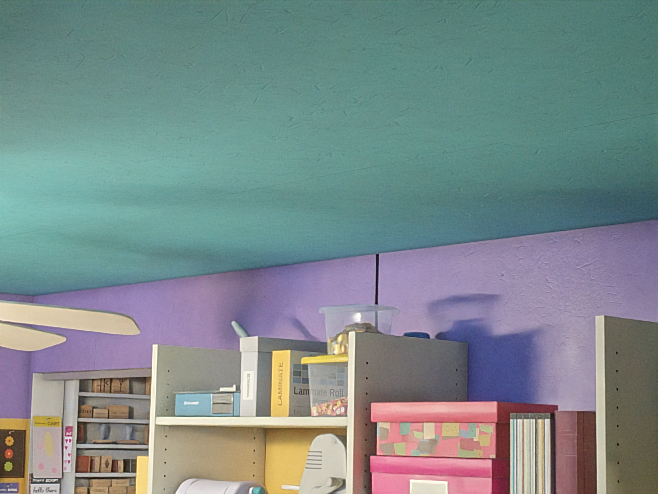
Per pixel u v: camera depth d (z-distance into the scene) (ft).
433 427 8.707
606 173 7.427
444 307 10.178
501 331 9.747
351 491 9.008
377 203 8.500
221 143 6.863
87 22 4.902
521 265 9.682
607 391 7.639
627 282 9.003
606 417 7.609
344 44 5.111
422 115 6.195
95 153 7.165
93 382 14.877
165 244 10.481
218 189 8.129
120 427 15.137
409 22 4.828
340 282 11.047
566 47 5.094
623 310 9.001
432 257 10.328
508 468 8.378
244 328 10.893
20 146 7.028
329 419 9.262
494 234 9.660
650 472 7.860
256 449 11.413
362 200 8.404
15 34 5.066
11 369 14.282
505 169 7.373
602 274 9.158
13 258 11.487
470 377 9.911
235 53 5.259
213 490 10.437
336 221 9.226
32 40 5.139
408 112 6.144
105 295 13.542
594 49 5.113
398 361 9.426
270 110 6.157
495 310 9.810
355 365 9.131
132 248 10.738
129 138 6.790
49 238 10.283
